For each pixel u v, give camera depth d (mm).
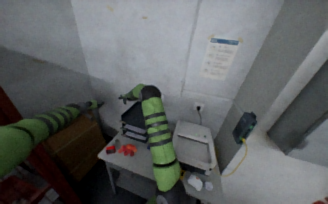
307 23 428
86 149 1285
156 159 379
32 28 759
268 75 574
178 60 892
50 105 967
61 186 665
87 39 1059
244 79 812
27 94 810
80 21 996
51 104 972
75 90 1154
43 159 533
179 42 831
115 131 1626
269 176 697
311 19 416
